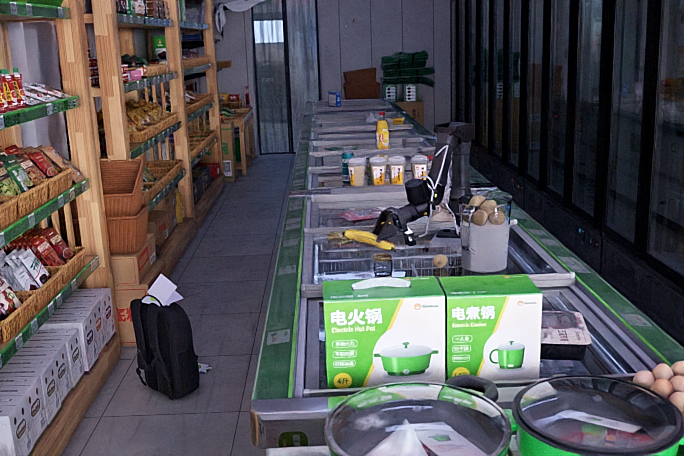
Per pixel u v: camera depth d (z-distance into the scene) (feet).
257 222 21.351
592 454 3.813
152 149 20.021
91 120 11.639
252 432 4.874
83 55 11.343
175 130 18.904
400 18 31.769
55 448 9.310
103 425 10.211
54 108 10.295
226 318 14.052
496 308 5.054
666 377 4.661
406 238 7.994
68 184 10.847
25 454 8.532
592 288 6.927
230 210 22.979
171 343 10.639
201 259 17.918
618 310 6.368
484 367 5.153
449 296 5.031
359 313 5.028
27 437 8.620
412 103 31.298
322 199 11.359
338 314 5.022
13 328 8.707
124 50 19.269
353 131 19.649
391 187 11.764
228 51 31.872
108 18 13.019
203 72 27.033
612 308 6.405
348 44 31.966
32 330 9.189
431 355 5.124
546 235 8.848
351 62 32.157
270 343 5.991
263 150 35.140
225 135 27.092
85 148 11.592
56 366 9.783
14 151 10.620
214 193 24.109
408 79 31.178
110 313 12.088
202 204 21.991
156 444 9.686
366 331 5.060
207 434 9.902
